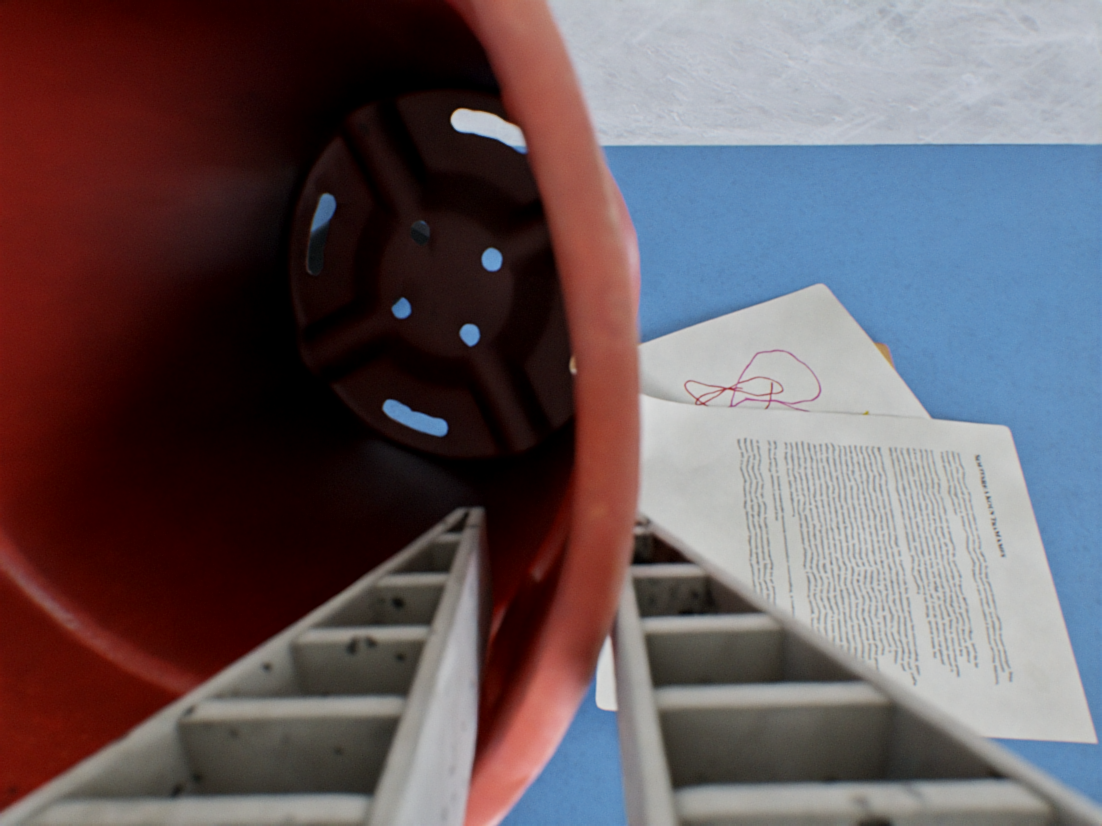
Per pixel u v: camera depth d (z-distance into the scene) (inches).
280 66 7.31
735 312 22.50
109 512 6.84
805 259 23.69
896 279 23.43
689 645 2.88
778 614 2.91
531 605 4.50
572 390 9.25
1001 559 19.10
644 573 3.33
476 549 3.75
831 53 23.07
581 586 2.97
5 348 6.49
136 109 6.72
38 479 6.51
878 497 19.68
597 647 3.03
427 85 8.62
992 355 22.17
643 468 19.55
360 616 3.30
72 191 6.72
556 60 2.46
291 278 9.84
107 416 7.27
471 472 9.40
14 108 5.85
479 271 8.96
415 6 5.64
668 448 20.04
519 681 3.44
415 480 9.29
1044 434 20.95
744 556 18.68
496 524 7.32
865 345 22.01
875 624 18.11
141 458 7.40
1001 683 17.66
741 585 3.15
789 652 2.84
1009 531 19.49
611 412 2.74
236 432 8.49
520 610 4.43
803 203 24.84
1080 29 22.70
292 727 2.49
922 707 2.33
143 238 7.63
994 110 25.22
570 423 9.22
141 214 7.50
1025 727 17.23
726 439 20.33
